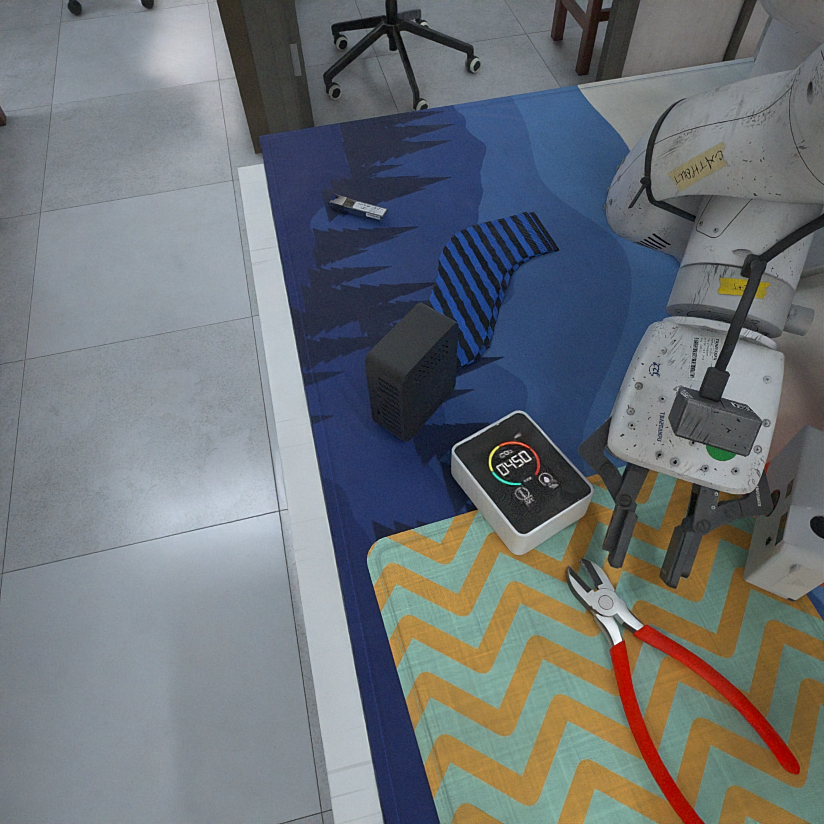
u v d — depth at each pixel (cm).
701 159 41.7
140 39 262.6
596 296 64.3
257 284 66.4
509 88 239.1
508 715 43.7
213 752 122.8
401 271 66.6
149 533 147.0
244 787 119.6
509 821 40.5
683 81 84.0
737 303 42.0
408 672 45.3
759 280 38.0
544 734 43.1
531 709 43.9
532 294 64.6
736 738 42.7
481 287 64.6
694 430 37.5
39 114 235.8
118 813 117.7
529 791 41.3
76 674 130.8
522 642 46.3
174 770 121.3
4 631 135.7
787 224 41.9
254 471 155.0
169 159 220.2
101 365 173.1
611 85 83.8
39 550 145.3
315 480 54.2
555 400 57.7
